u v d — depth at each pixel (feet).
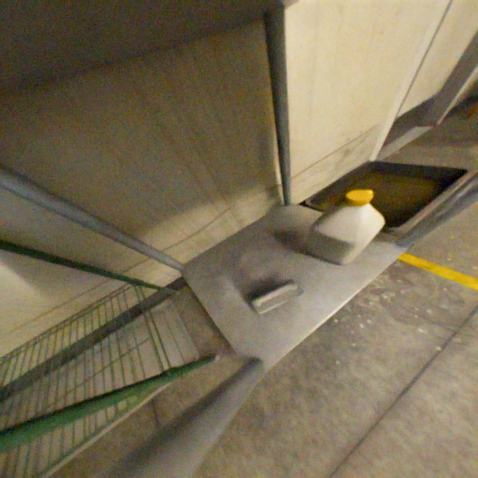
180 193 1.691
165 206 1.695
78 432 1.813
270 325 1.449
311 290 1.570
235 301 1.691
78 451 1.613
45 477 1.545
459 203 1.063
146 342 2.325
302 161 2.420
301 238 2.048
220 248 2.300
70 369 2.333
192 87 1.191
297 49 1.402
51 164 1.061
